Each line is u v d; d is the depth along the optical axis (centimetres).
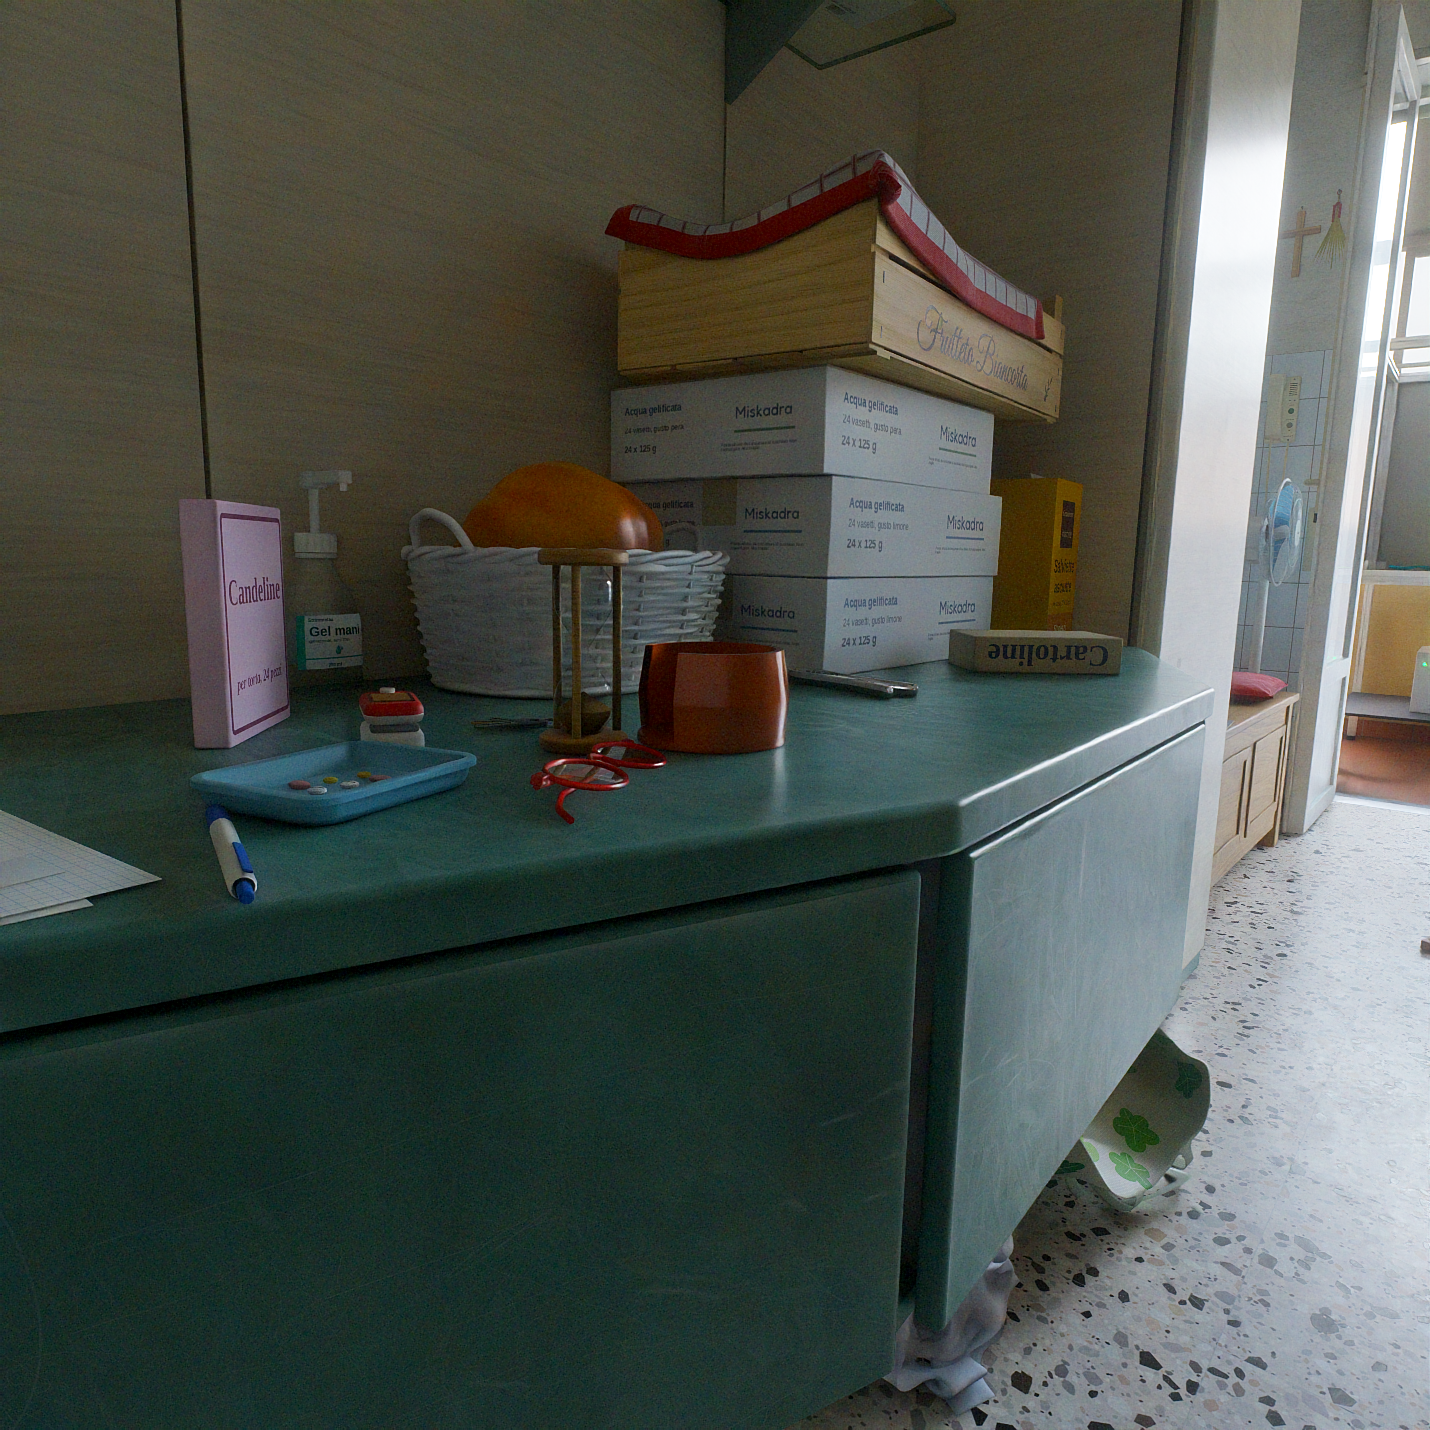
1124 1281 113.8
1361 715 395.4
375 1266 38.8
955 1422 94.8
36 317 70.8
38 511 72.3
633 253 103.5
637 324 104.3
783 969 47.1
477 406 100.4
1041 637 108.5
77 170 71.7
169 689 80.7
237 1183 35.6
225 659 60.1
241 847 38.1
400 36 89.5
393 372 92.8
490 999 39.6
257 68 80.4
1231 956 208.2
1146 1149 130.5
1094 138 142.5
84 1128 32.8
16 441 70.7
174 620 80.4
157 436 77.8
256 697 65.4
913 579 113.7
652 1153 44.8
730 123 124.5
